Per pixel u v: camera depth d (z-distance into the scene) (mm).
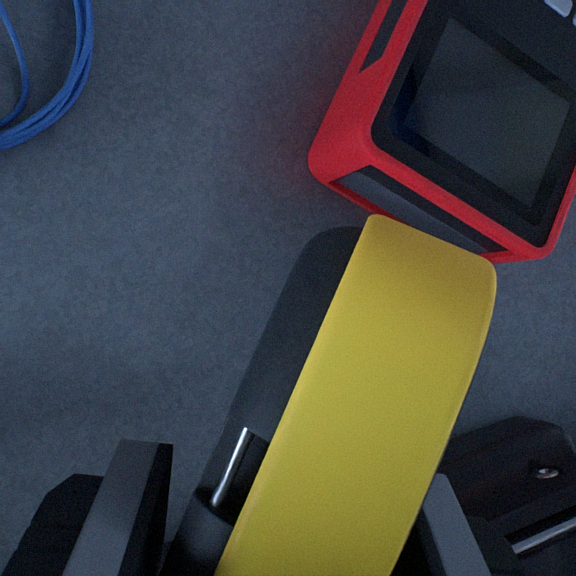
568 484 244
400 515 64
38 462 229
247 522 65
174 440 245
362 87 241
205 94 254
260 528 65
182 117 251
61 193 235
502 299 297
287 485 65
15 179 230
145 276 244
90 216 238
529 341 301
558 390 306
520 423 282
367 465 64
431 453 64
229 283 255
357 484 64
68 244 235
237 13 260
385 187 251
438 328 67
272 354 69
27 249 231
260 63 263
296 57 268
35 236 232
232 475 70
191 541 70
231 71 258
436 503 85
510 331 298
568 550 230
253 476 73
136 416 241
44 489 229
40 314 231
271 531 65
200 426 249
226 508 71
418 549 78
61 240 234
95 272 238
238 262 256
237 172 258
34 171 232
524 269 302
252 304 257
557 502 240
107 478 81
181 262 249
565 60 258
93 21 241
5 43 231
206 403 250
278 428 66
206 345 251
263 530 65
